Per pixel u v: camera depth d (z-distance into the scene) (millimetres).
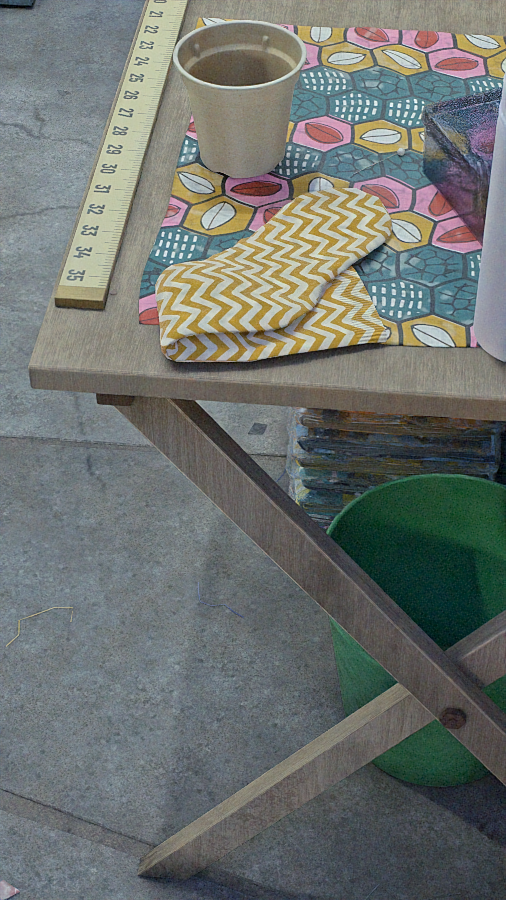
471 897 1568
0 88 2667
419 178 1161
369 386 998
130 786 1664
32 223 2389
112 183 1149
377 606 1236
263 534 1194
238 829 1511
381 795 1654
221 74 1175
